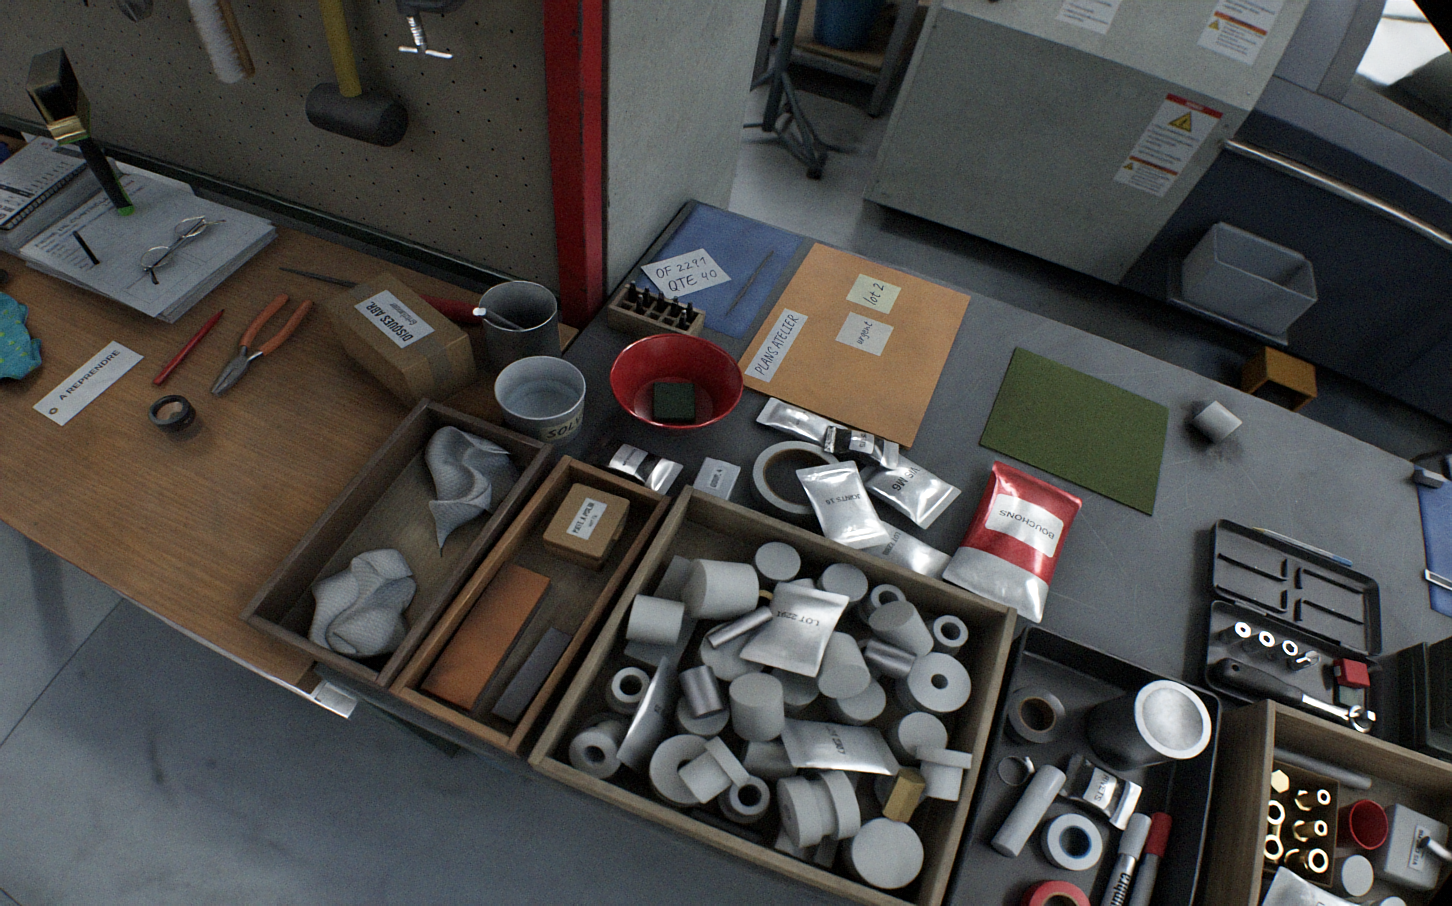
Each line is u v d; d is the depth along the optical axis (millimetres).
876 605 712
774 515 810
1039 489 830
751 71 1126
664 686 642
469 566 688
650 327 913
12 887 1148
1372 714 699
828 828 573
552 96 683
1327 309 1997
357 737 1412
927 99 2005
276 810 1316
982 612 713
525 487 740
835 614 673
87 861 1210
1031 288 2369
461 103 747
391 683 627
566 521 724
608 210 861
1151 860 620
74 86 793
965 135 2049
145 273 894
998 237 2282
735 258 1044
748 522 742
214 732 1382
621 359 849
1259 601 797
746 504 818
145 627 1482
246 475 778
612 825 1371
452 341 795
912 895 584
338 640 661
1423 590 838
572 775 581
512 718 649
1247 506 885
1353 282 1895
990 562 766
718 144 1138
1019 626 765
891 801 594
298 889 1244
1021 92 1883
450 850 1315
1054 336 1021
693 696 619
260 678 1454
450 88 735
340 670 650
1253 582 818
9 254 933
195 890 1216
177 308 883
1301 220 1829
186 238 936
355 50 735
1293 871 615
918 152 2152
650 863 1338
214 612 690
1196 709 639
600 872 1321
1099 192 2024
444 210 902
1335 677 757
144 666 1436
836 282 1027
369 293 824
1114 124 1849
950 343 981
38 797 1258
